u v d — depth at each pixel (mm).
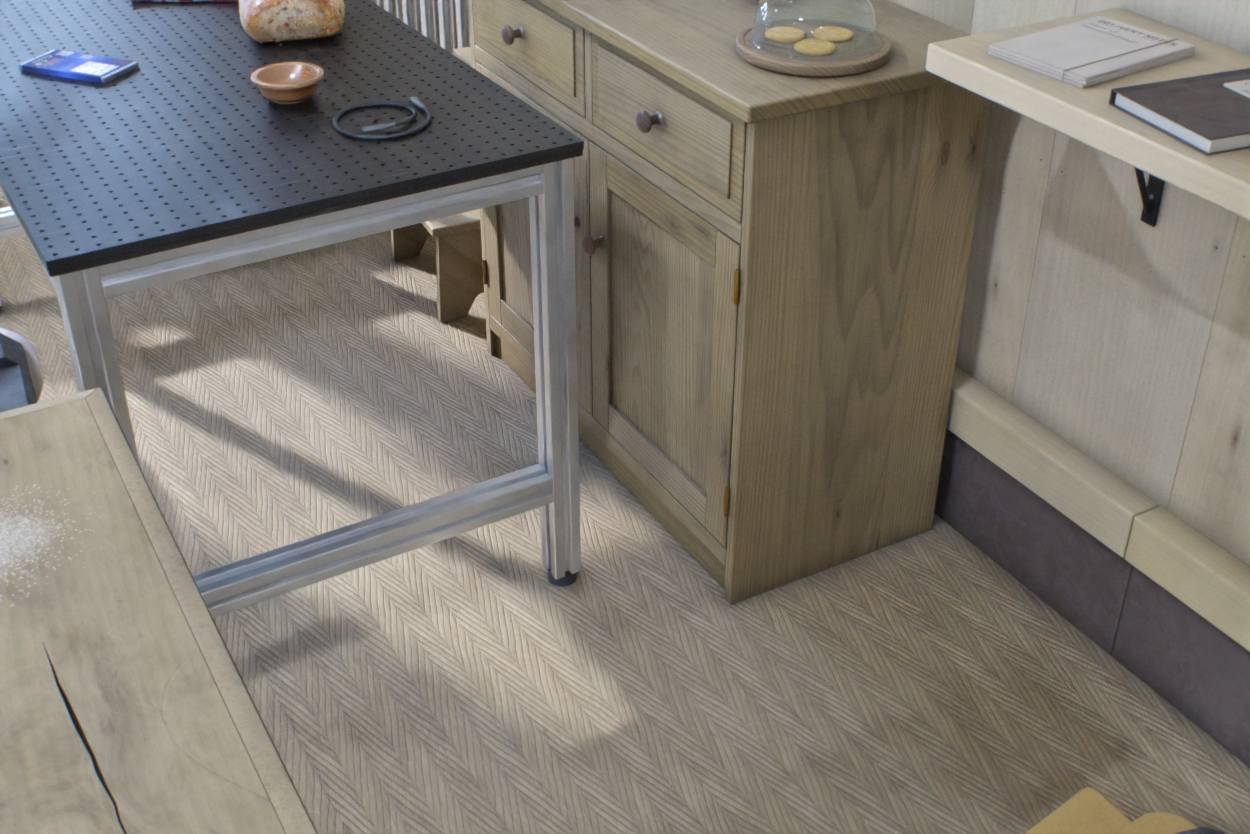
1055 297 2192
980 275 2333
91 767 814
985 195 2272
